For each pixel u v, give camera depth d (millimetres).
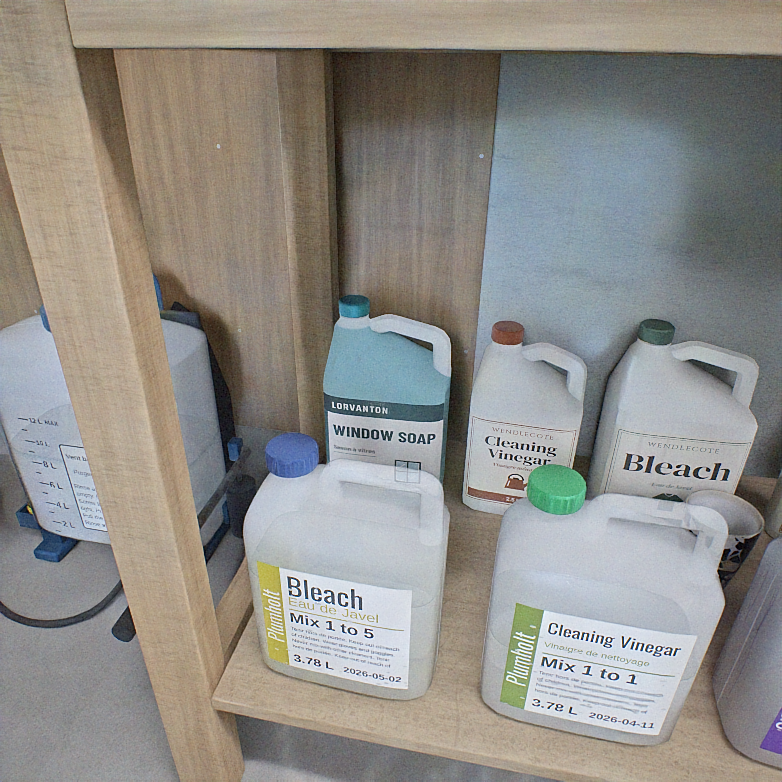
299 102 783
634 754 566
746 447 732
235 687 624
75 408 461
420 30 296
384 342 800
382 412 806
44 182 375
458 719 596
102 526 984
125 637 703
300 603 566
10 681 844
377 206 903
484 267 914
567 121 798
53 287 412
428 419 802
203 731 647
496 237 890
